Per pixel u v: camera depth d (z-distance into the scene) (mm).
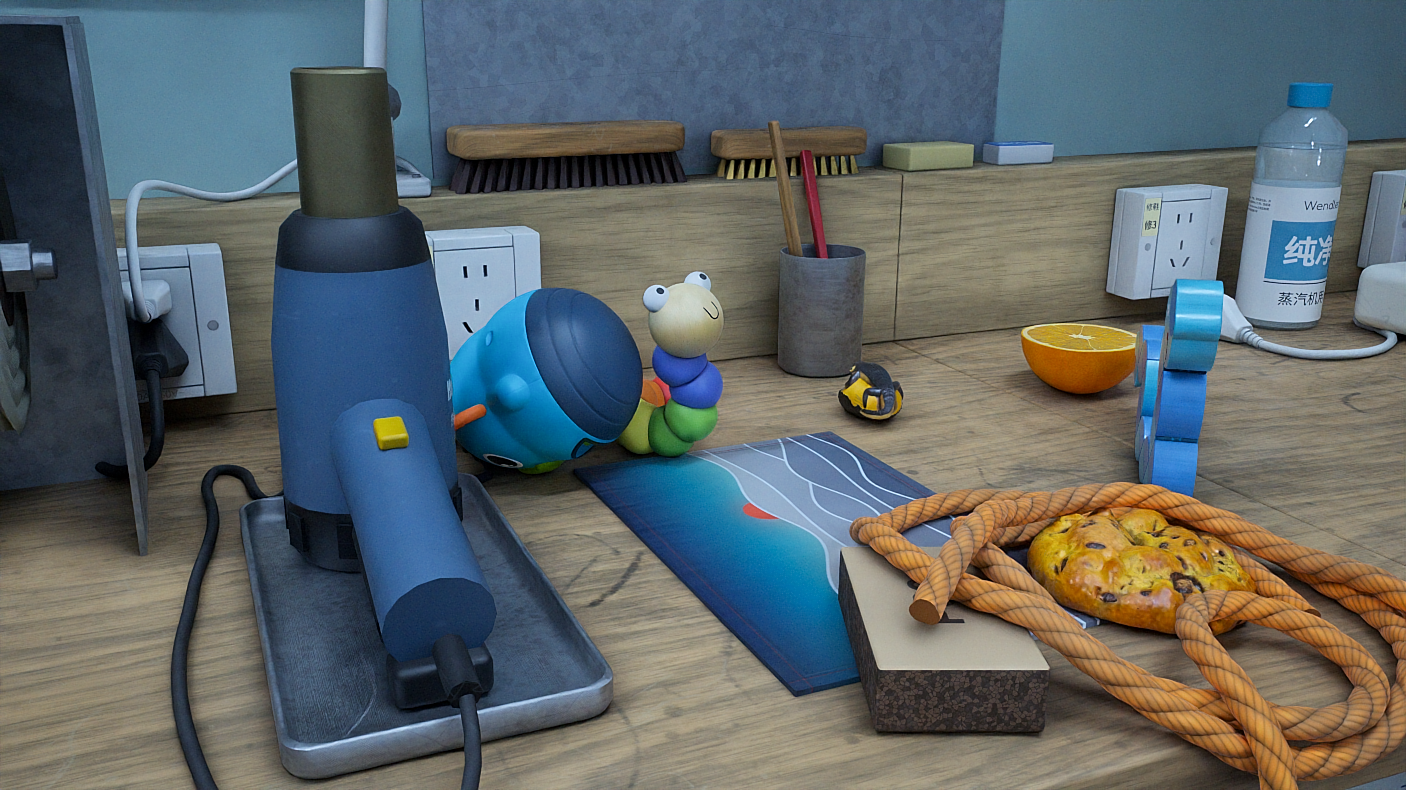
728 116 915
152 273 707
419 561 438
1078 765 418
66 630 506
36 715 446
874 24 942
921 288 959
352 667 471
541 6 840
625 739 430
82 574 557
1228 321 960
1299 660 488
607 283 854
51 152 621
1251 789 449
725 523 608
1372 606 511
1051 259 1001
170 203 755
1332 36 1131
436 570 433
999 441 736
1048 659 486
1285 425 769
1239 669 433
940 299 969
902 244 941
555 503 639
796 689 458
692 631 506
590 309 641
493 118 847
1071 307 1023
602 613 521
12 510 628
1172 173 1026
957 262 966
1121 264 1010
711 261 881
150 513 624
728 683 467
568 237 834
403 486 477
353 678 464
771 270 903
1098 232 1013
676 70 890
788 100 931
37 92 611
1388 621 498
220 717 444
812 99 939
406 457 494
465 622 444
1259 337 944
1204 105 1095
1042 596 464
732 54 903
